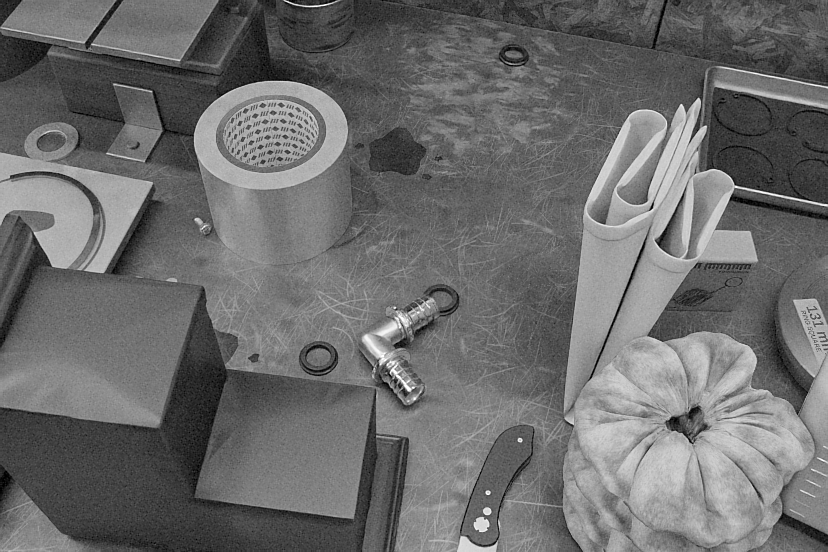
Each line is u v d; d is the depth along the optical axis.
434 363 0.732
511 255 0.799
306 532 0.563
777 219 0.829
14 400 0.465
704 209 0.622
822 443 0.570
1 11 0.870
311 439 0.562
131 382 0.473
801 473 0.604
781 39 0.922
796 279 0.747
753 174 0.858
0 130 0.879
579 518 0.609
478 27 0.982
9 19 0.741
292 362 0.730
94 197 0.786
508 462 0.668
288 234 0.757
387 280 0.780
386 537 0.628
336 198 0.763
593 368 0.655
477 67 0.943
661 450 0.536
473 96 0.917
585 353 0.627
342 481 0.547
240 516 0.554
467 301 0.769
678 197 0.578
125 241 0.770
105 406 0.465
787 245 0.811
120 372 0.476
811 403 0.562
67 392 0.469
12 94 0.909
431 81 0.929
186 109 0.848
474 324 0.755
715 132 0.890
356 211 0.825
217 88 0.818
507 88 0.925
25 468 0.534
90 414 0.462
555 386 0.722
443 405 0.710
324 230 0.776
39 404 0.464
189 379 0.497
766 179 0.854
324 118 0.758
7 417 0.473
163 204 0.826
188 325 0.493
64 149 0.860
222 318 0.754
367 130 0.886
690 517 0.522
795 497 0.626
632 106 0.913
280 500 0.539
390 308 0.727
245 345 0.739
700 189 0.610
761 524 0.600
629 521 0.569
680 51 0.966
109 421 0.461
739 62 0.957
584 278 0.568
